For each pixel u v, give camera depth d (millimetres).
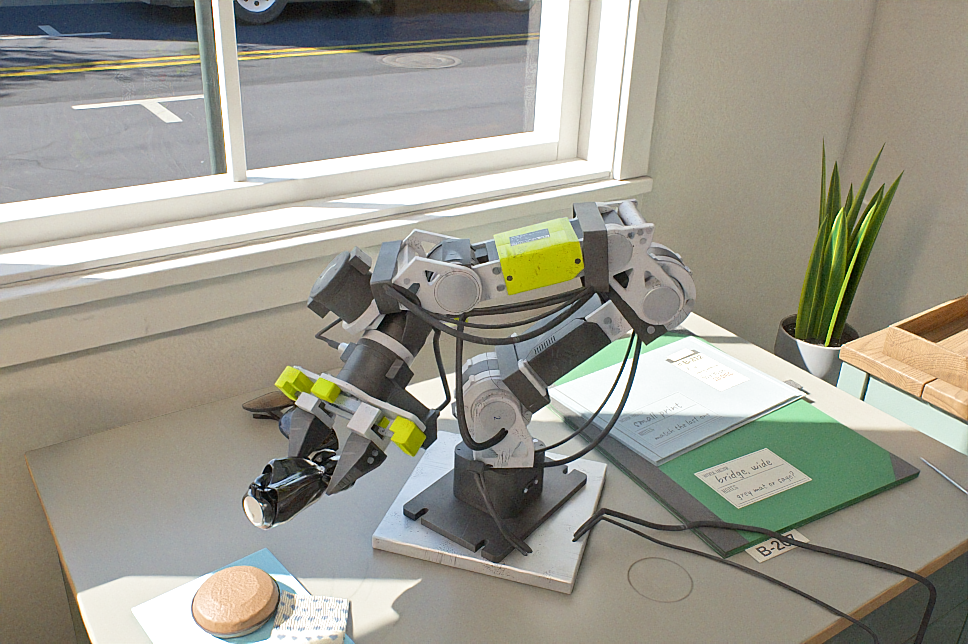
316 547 940
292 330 1284
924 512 1035
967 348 1312
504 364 913
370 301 856
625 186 1507
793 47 1655
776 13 1594
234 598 827
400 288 825
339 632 827
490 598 884
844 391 1345
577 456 991
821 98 1761
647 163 1532
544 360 892
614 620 864
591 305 893
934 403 1220
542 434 1149
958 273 1726
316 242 1216
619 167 1502
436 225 1318
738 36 1563
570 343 886
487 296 858
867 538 989
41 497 997
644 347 1355
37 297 1037
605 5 1440
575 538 939
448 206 1354
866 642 982
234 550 931
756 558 950
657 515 1010
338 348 900
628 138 1484
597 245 831
